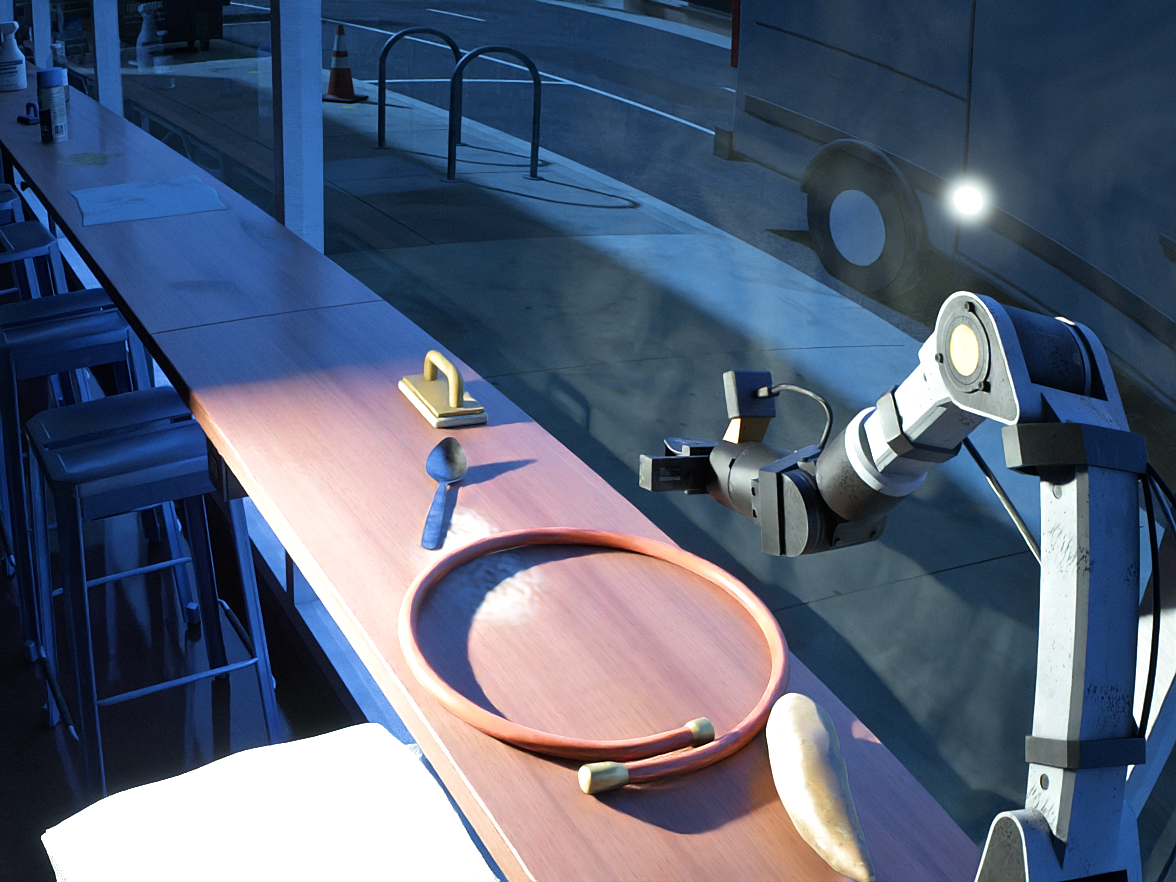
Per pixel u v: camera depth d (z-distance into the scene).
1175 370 3.111
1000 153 3.546
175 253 1.673
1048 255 3.570
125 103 8.237
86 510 1.785
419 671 0.871
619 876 0.737
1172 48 2.497
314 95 1.706
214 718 2.490
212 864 1.019
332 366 1.323
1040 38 2.941
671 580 0.988
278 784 1.094
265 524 2.696
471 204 5.542
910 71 3.799
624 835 0.763
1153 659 0.418
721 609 0.957
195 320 1.445
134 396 1.975
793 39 4.441
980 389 0.441
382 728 1.161
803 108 4.666
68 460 1.805
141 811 1.057
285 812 1.071
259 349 1.365
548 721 0.848
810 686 0.881
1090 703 0.430
